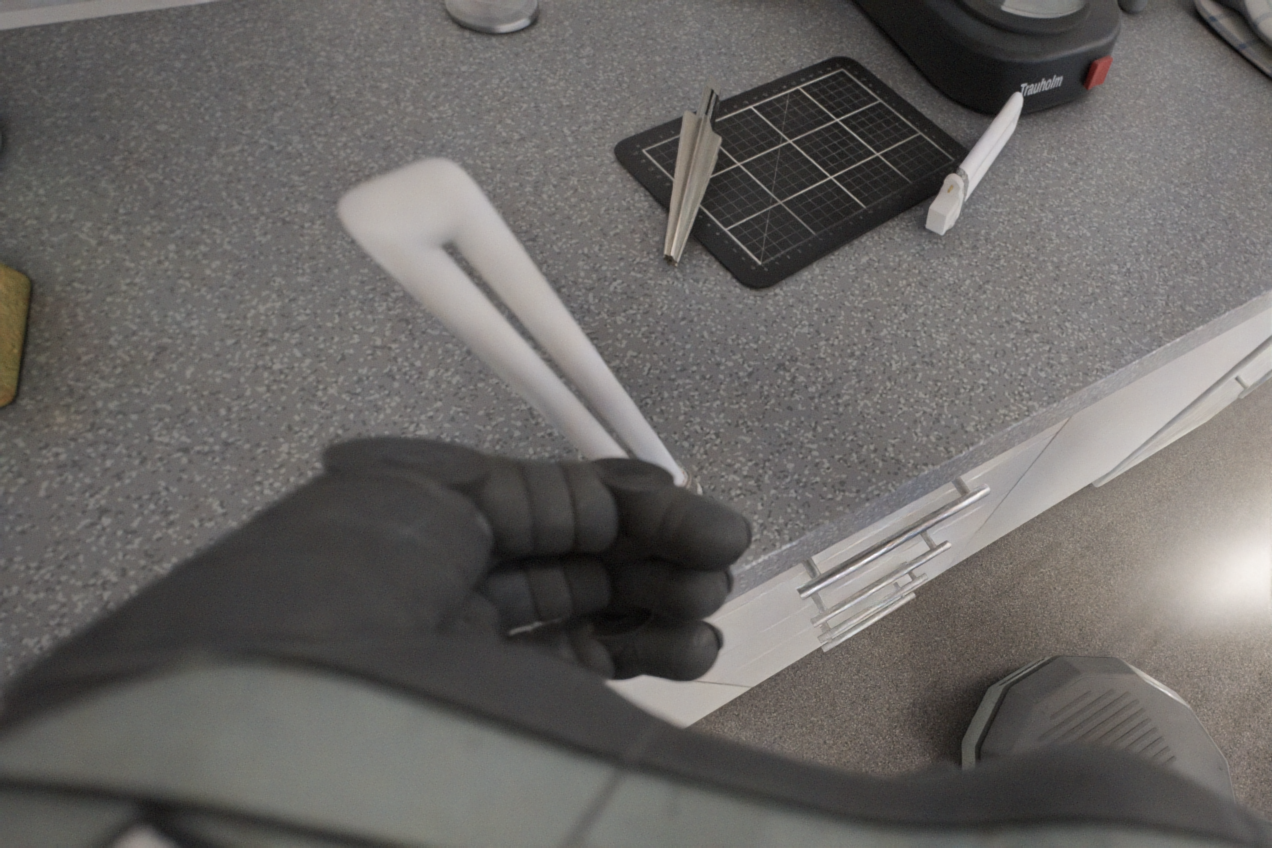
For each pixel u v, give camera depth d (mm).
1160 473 1385
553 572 93
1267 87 426
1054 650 1171
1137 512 1332
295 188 268
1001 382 280
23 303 225
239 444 217
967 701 1106
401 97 301
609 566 101
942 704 1097
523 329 255
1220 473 1410
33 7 283
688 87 335
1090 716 868
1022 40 332
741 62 352
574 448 236
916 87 366
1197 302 322
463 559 63
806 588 333
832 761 1031
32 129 261
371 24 320
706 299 275
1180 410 921
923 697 1097
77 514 200
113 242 244
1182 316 316
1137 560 1281
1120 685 893
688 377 257
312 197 267
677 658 110
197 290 240
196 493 208
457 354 245
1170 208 352
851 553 454
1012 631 1175
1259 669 1217
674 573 103
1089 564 1260
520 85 317
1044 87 351
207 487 210
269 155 274
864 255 301
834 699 1074
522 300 102
